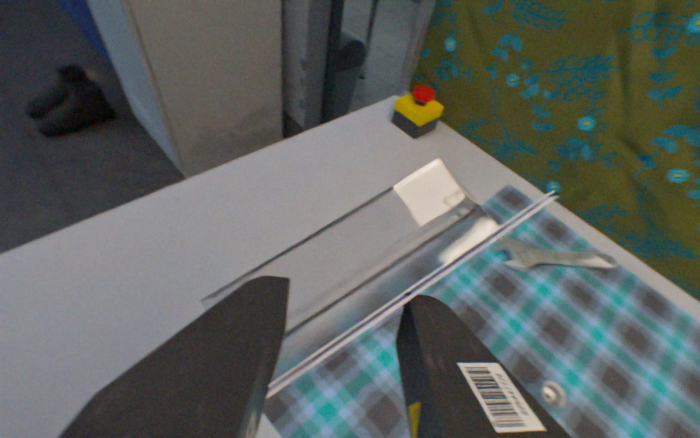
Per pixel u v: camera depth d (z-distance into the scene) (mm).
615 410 401
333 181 564
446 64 651
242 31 1187
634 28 435
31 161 1406
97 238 437
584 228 586
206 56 1160
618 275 531
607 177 537
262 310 109
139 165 1480
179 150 1334
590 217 586
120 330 374
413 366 109
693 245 496
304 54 1300
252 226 484
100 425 69
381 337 412
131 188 1399
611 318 480
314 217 511
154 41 1024
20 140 1465
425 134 684
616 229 564
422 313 120
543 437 81
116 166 1458
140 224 459
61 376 339
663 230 515
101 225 449
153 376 81
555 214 597
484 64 598
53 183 1356
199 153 1408
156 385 79
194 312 398
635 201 524
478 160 658
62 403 326
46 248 418
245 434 80
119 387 77
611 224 566
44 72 1768
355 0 3022
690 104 429
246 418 78
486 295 471
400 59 2460
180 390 79
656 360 450
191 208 487
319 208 524
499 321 445
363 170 591
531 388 375
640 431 391
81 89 1516
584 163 553
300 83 1409
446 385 91
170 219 471
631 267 546
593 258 534
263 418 343
